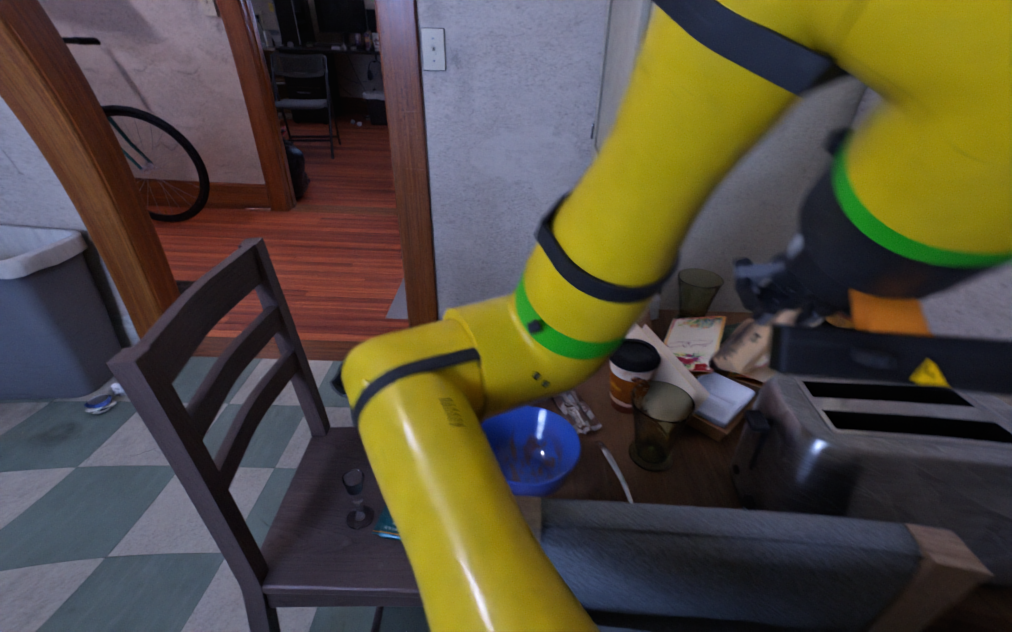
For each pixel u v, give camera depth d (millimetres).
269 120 3462
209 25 3206
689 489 787
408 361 491
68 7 3240
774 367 342
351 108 6561
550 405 935
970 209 248
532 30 1613
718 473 814
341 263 3090
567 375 551
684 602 606
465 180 1860
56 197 1969
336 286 2853
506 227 1946
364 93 5918
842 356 326
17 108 1806
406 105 1721
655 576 573
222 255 3148
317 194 4087
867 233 293
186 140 3266
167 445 780
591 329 476
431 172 1851
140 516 1633
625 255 408
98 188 1921
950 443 617
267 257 1055
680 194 361
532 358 531
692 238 1262
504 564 368
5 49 1727
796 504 654
